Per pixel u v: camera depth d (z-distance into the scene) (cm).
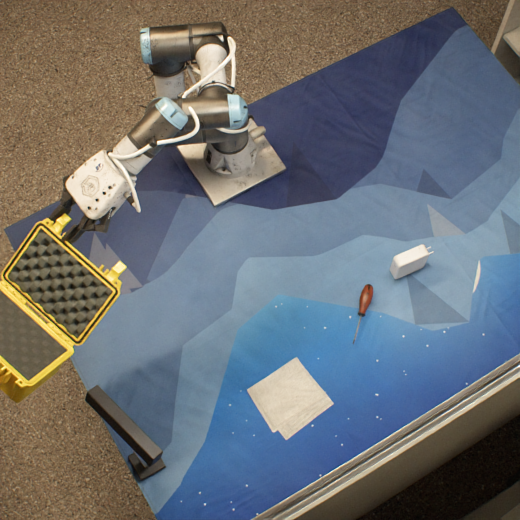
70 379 266.2
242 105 192.9
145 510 250.7
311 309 197.2
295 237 204.3
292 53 316.0
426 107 219.3
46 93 307.9
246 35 319.0
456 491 254.0
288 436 185.5
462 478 255.6
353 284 199.8
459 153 214.1
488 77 223.4
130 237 203.8
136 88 309.1
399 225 205.9
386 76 222.9
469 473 256.2
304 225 205.6
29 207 289.6
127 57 314.5
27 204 290.1
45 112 304.7
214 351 193.0
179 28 174.0
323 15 323.3
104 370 190.9
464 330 195.7
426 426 105.0
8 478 253.6
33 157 297.3
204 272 200.5
